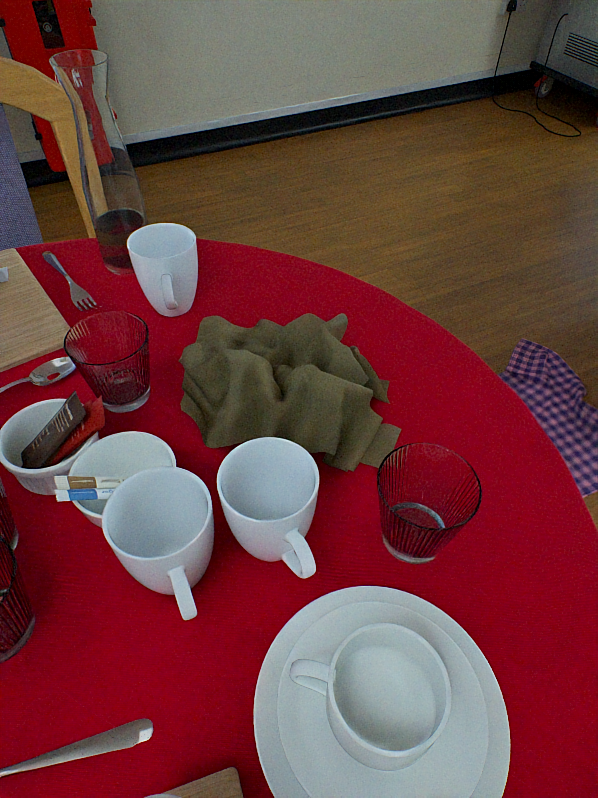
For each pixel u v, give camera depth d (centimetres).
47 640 47.3
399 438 62.1
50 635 47.5
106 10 226.0
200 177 262.5
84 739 42.0
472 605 49.6
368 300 78.7
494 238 229.5
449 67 310.8
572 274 212.9
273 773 39.8
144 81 248.7
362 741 36.1
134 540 48.9
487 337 188.3
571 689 45.1
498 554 52.9
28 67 88.0
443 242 227.2
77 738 42.5
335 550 53.0
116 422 63.3
